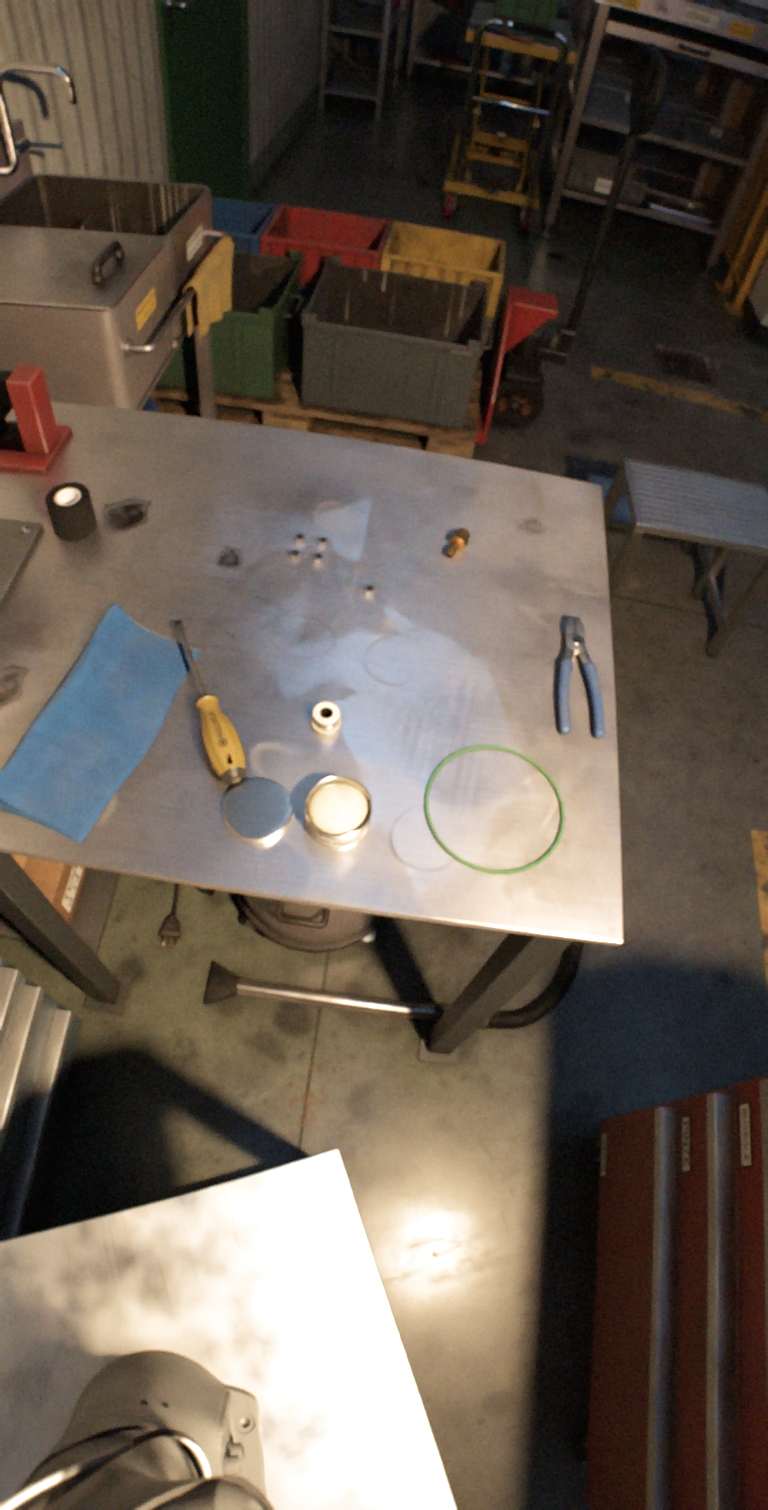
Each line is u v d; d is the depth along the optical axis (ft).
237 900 5.272
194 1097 4.570
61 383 4.438
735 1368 2.455
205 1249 2.032
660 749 6.456
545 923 2.443
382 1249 4.269
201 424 3.456
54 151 5.330
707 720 6.698
